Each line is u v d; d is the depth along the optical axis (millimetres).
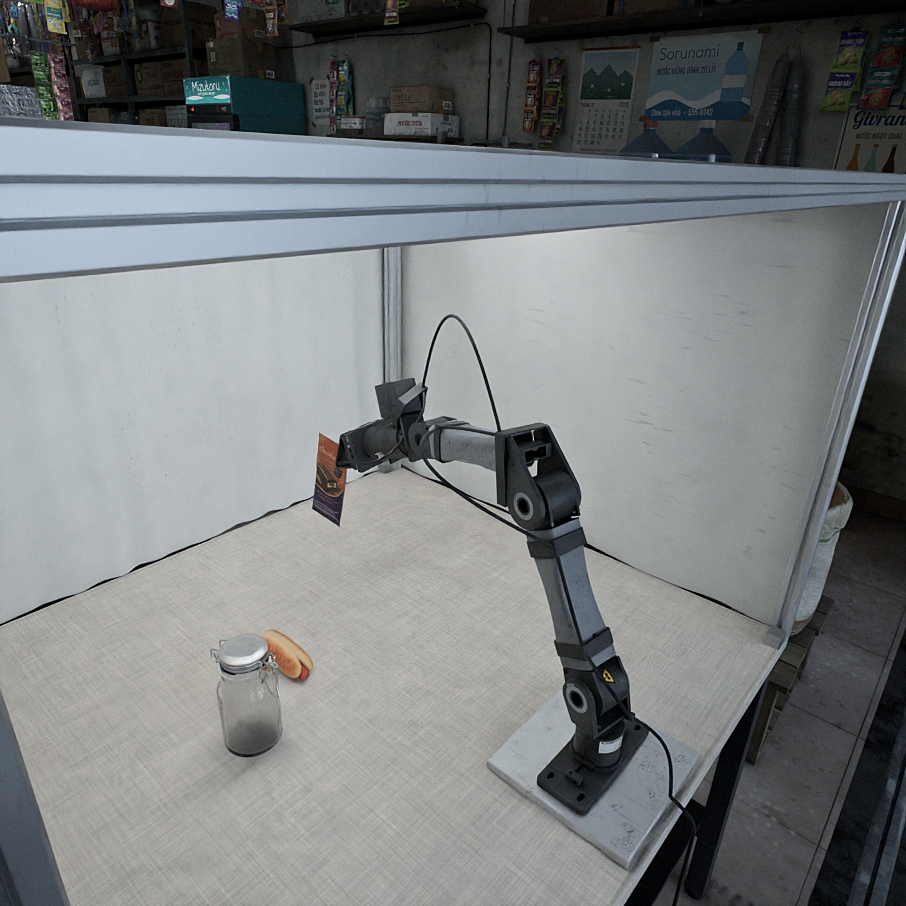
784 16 2855
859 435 3163
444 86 4093
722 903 1478
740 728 1276
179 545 1390
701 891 1463
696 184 372
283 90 4746
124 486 1266
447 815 852
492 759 915
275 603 1239
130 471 1263
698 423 1213
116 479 1247
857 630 2384
